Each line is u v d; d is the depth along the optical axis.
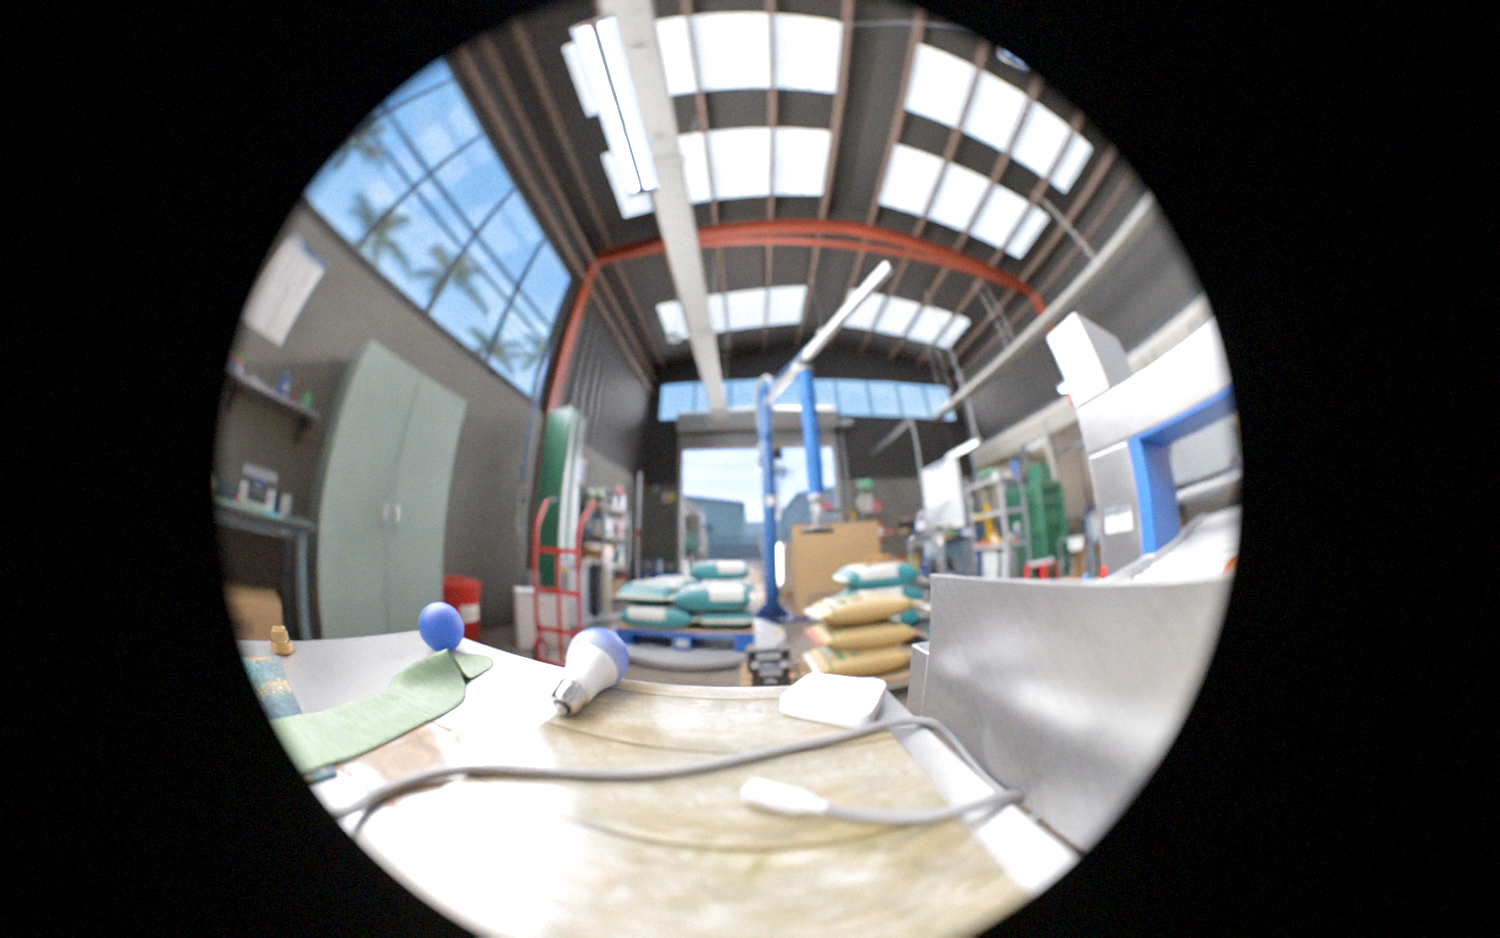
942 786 0.085
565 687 0.187
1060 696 0.072
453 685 0.165
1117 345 0.331
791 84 1.581
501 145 1.315
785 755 0.147
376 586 0.866
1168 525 0.185
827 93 1.648
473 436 2.147
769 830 0.082
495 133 1.132
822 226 3.849
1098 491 0.373
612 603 4.344
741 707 0.221
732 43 0.966
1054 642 0.090
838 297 5.947
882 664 1.242
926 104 1.336
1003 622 0.138
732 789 0.116
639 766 0.132
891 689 1.314
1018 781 0.070
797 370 2.914
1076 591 0.083
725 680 1.699
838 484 6.860
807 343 7.781
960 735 0.146
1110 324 1.870
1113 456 0.322
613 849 0.063
